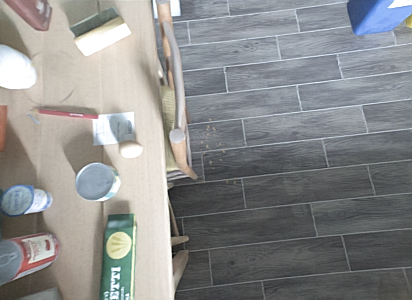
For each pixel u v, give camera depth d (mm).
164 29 628
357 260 1254
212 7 1593
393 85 1461
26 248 473
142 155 606
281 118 1424
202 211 1311
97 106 635
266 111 1434
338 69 1488
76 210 578
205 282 1236
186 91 1467
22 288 545
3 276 452
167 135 940
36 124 626
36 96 642
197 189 1337
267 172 1355
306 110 1433
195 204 1320
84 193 551
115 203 581
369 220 1296
